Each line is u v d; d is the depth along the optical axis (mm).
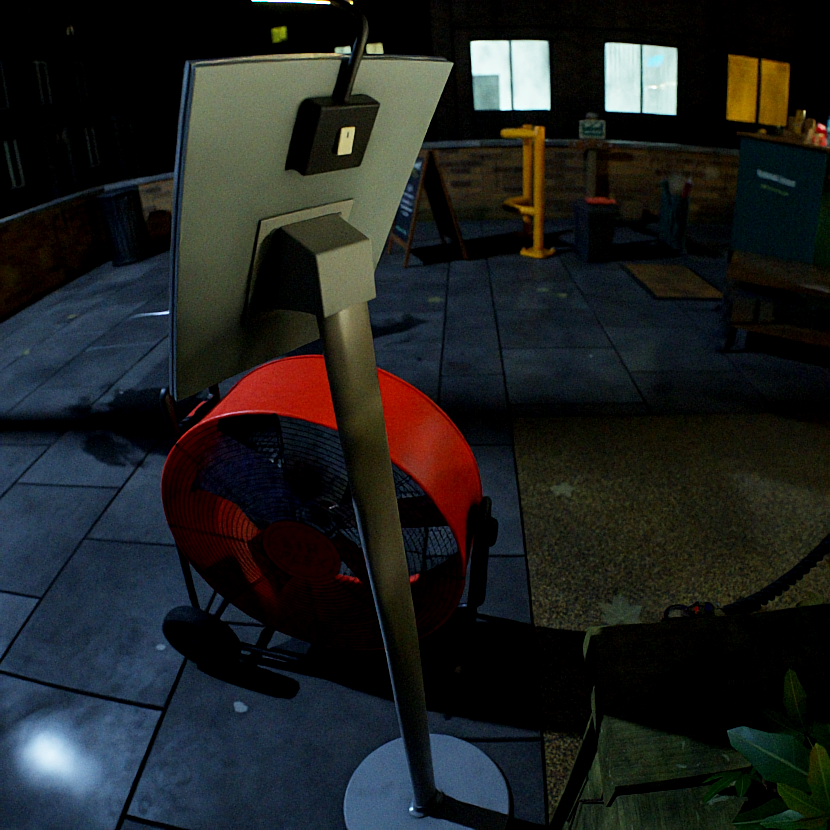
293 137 378
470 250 4754
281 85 332
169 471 1096
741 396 2322
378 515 569
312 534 1047
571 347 2868
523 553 1624
